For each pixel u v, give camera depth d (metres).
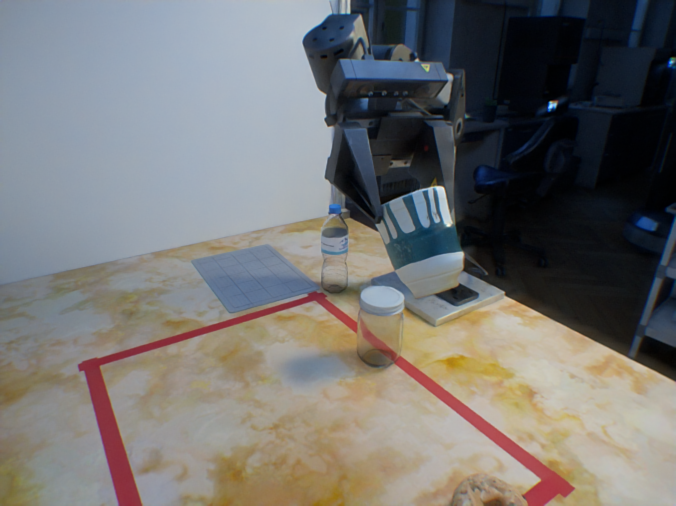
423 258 0.442
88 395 0.730
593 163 4.737
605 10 4.997
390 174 3.768
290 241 1.319
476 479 0.561
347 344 0.868
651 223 3.184
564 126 2.549
